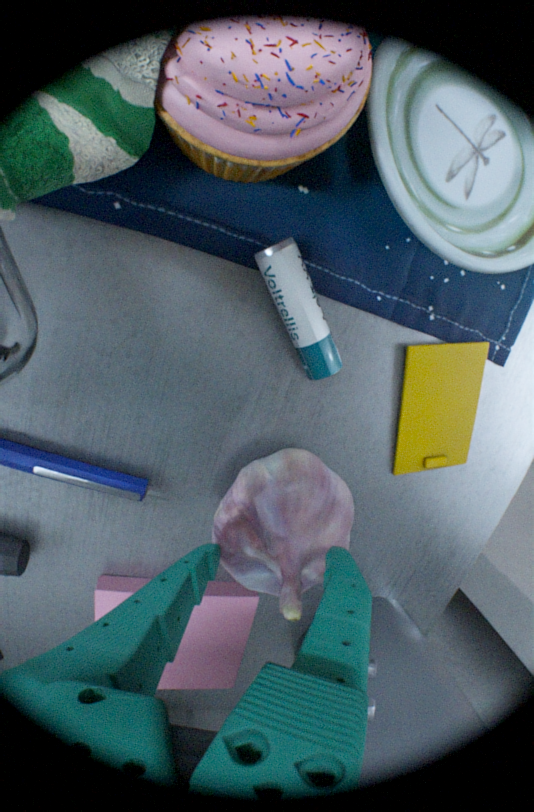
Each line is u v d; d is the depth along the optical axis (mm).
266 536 110
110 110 75
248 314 125
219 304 122
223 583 162
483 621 393
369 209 119
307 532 113
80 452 129
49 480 131
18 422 121
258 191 111
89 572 148
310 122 70
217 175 104
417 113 102
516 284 140
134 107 69
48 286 109
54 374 118
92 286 112
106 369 121
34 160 66
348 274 126
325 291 126
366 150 112
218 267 118
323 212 117
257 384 134
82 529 140
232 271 119
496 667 320
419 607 201
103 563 148
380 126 89
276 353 131
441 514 177
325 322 118
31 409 121
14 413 120
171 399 130
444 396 149
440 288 134
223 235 113
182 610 91
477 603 291
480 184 115
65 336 115
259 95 61
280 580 101
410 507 170
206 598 152
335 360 122
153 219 108
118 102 69
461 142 108
